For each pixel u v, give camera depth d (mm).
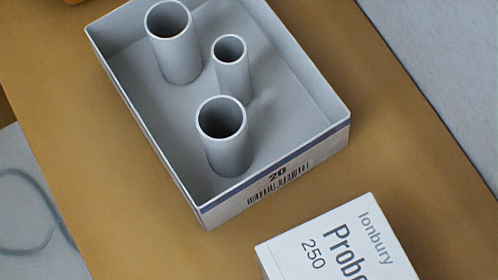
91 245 517
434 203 511
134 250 513
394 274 410
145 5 541
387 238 418
